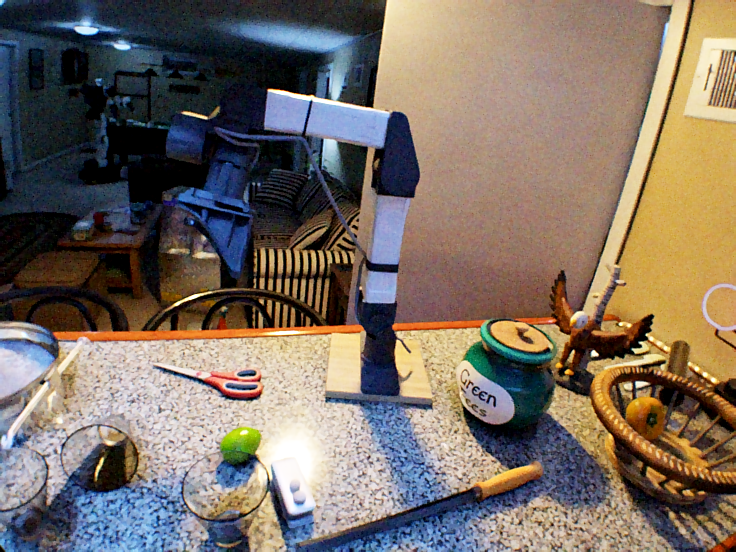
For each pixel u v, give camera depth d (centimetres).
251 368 74.1
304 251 262.3
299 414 66.6
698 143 98.6
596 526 53.1
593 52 110.6
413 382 76.4
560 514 54.6
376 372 76.0
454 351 92.1
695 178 99.8
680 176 103.9
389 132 59.8
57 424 54.8
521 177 125.9
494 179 127.5
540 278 135.8
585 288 134.4
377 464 59.4
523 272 136.1
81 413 57.8
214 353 78.2
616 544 50.4
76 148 800.1
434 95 122.0
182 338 80.5
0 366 57.6
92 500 45.4
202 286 280.5
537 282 136.5
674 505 57.3
